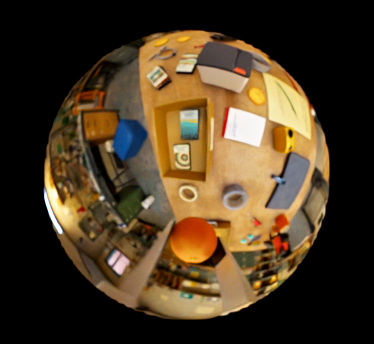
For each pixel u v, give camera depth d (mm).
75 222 1090
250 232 436
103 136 1001
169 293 875
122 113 1170
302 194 207
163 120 287
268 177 272
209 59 93
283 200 259
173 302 591
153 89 255
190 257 66
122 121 899
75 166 1402
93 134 795
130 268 1356
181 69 181
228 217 431
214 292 798
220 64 95
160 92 257
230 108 217
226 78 137
